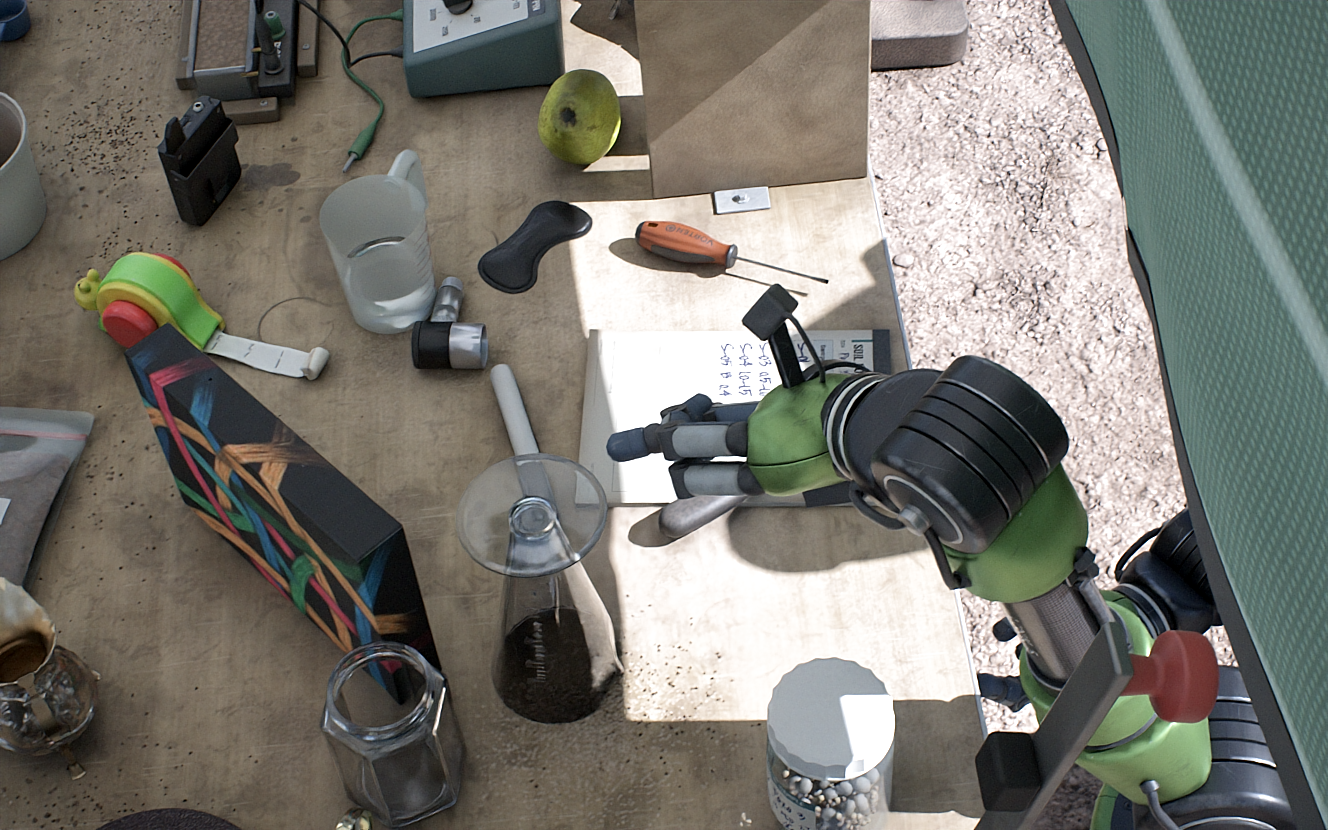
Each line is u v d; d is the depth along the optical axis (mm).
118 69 1676
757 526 1353
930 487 983
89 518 1391
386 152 1596
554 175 1569
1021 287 2539
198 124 1514
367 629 1235
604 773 1246
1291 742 916
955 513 984
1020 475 994
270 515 1245
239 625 1329
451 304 1467
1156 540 1615
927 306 2529
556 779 1245
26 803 1257
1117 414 2407
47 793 1260
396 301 1450
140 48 1691
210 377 1257
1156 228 1000
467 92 1624
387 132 1610
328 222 1448
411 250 1423
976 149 2694
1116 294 2523
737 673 1284
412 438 1417
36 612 1235
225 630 1327
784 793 1166
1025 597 1048
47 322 1506
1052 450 1003
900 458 992
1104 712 721
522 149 1589
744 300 1478
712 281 1492
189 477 1340
